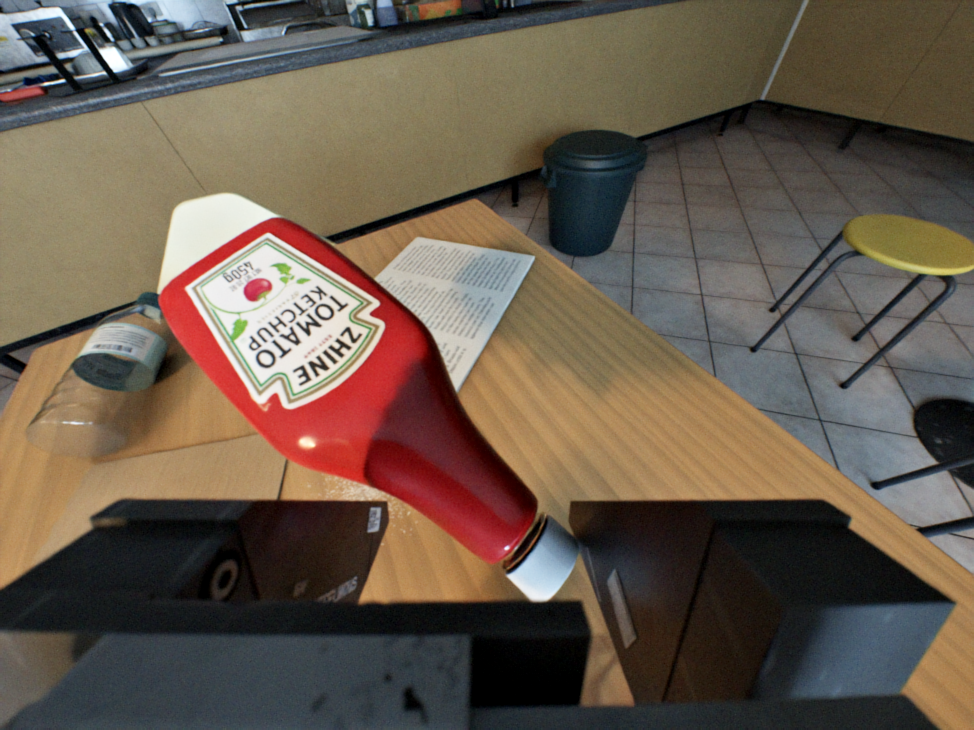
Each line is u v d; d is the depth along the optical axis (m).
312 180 1.461
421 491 0.123
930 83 1.831
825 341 1.254
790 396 1.118
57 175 1.086
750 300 1.430
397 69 1.349
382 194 1.646
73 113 1.006
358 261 0.501
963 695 0.173
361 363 0.130
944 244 0.875
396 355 0.133
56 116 0.993
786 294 1.292
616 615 0.093
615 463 0.272
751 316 1.367
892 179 2.012
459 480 0.123
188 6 2.401
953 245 0.869
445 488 0.122
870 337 1.249
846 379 1.142
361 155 1.490
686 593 0.061
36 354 0.423
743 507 0.057
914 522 0.852
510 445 0.290
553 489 0.263
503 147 1.790
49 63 2.121
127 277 1.361
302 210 1.519
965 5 1.634
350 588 0.100
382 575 0.234
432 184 1.735
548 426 0.299
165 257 0.562
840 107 2.177
